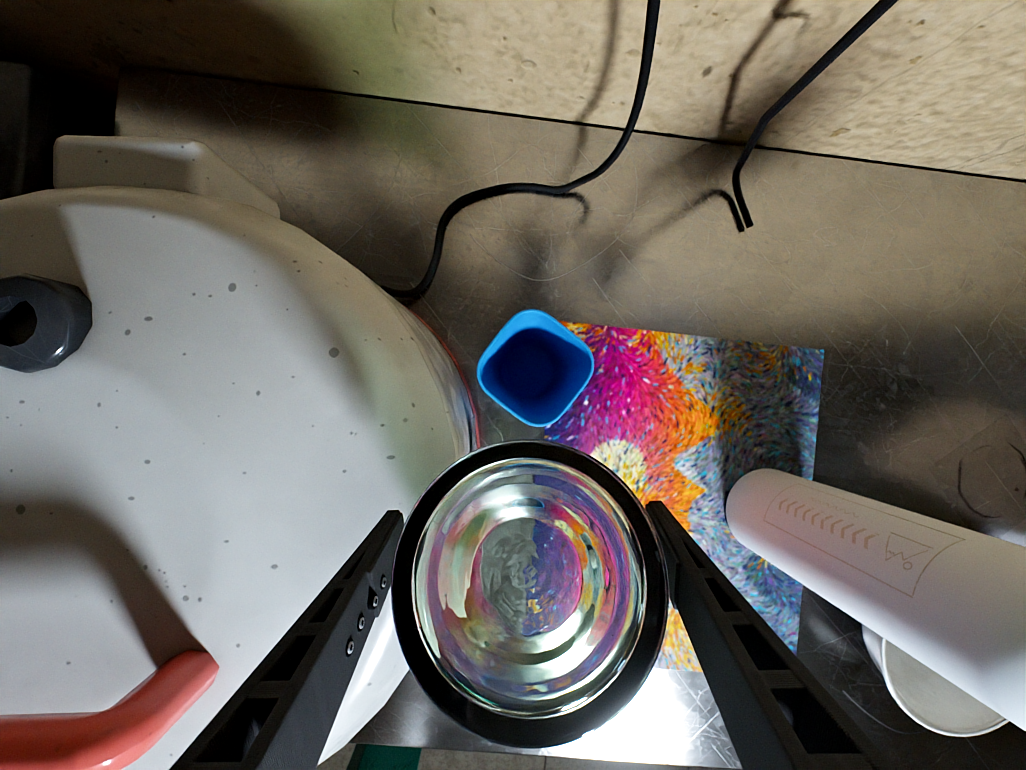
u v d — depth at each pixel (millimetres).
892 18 250
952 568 195
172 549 138
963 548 199
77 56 358
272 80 363
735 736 76
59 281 143
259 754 64
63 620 136
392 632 159
